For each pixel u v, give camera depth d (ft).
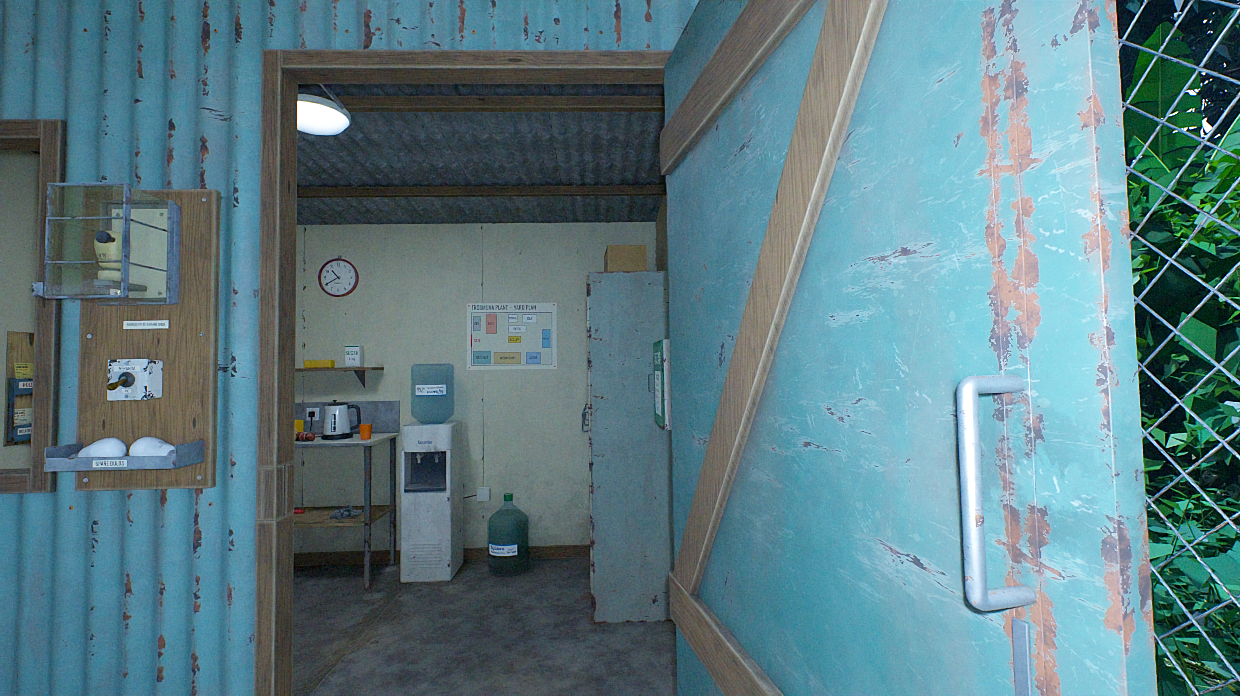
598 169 9.895
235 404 4.109
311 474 11.978
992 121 1.420
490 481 12.102
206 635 4.049
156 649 4.016
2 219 8.261
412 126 8.211
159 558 4.041
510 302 12.298
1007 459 1.388
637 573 8.985
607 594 8.953
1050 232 1.272
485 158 9.385
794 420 2.398
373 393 12.103
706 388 3.433
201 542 4.058
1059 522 1.256
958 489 1.535
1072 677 1.230
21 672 3.967
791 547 2.431
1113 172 1.182
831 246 2.118
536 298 12.322
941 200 1.586
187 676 4.039
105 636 4.029
